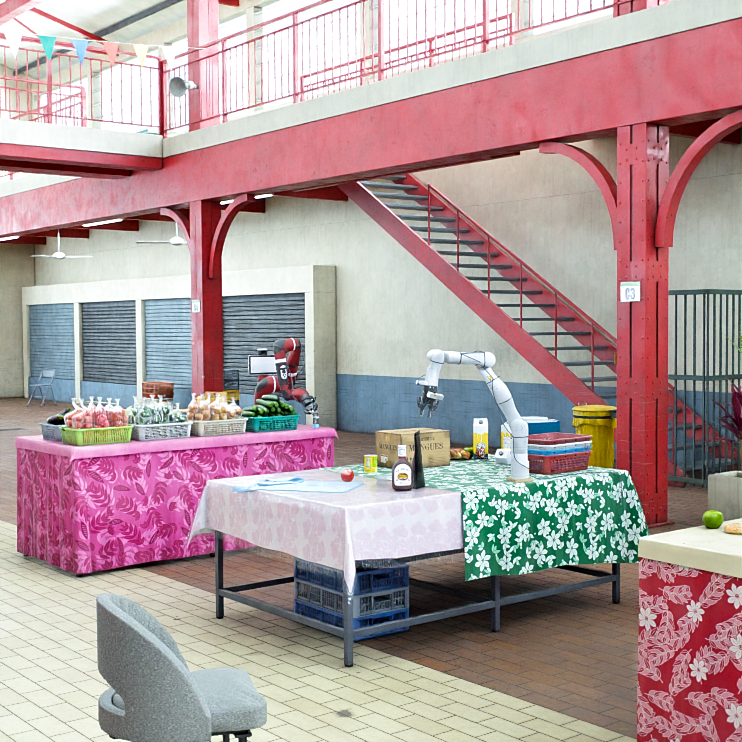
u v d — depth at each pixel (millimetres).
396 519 5836
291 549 6007
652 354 9520
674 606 4258
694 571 4180
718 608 4104
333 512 5714
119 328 23710
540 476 6703
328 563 5746
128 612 3943
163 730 3599
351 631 5718
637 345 9525
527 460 6857
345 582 5704
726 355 11718
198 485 8346
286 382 9302
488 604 6299
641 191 9440
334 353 18513
